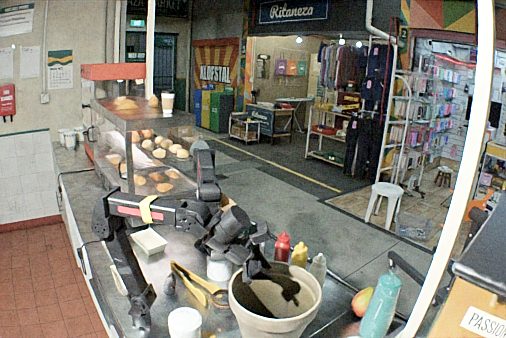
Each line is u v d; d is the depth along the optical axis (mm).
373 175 4760
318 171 5306
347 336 876
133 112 1453
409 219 3442
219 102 7302
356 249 3023
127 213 735
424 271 2638
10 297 1799
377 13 4299
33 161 2742
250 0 6537
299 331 741
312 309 719
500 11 2796
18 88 2467
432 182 5069
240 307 718
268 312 922
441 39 4069
